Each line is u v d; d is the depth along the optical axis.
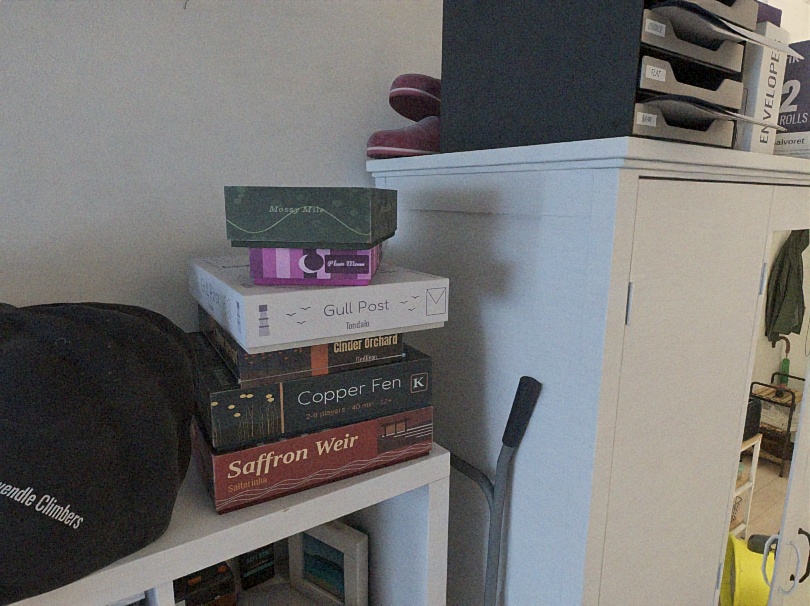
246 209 0.563
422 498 0.760
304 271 0.580
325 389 0.641
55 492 0.481
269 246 0.571
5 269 0.748
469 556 0.939
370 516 0.900
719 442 0.909
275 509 0.613
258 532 0.599
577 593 0.731
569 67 0.655
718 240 0.784
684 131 0.665
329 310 0.570
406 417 0.710
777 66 0.797
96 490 0.504
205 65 0.854
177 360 0.545
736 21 0.669
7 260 0.748
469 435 0.903
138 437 0.531
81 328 0.491
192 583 0.855
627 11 0.586
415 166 0.903
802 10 2.036
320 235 0.560
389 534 0.852
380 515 0.870
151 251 0.854
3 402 0.448
